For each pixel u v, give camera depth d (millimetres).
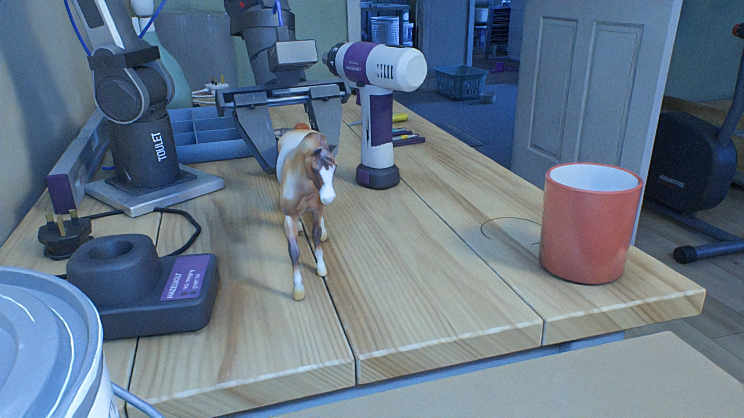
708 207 2153
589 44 2130
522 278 508
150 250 454
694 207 2156
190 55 1860
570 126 2306
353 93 1337
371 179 728
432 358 428
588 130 2200
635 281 500
